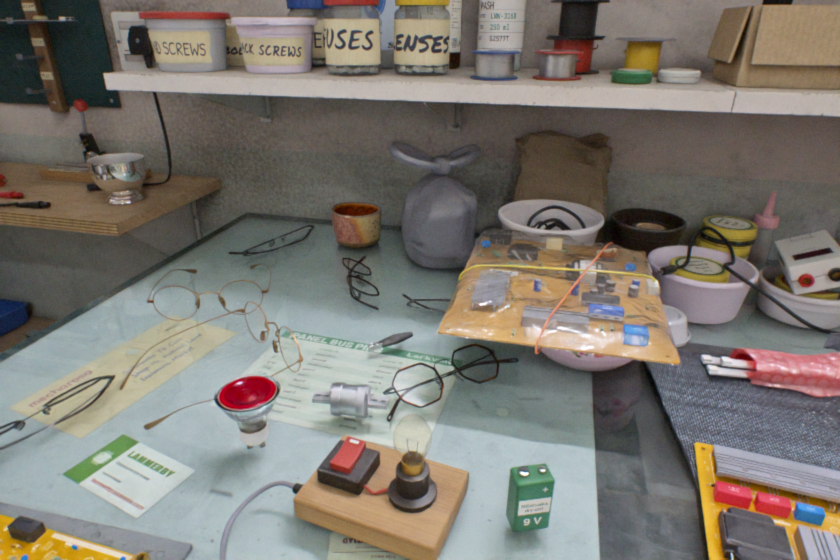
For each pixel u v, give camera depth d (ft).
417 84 1.974
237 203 3.336
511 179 2.858
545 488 1.191
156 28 2.250
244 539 1.266
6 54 3.294
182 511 1.337
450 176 2.934
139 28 2.803
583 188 2.589
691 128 2.552
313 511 1.227
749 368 1.762
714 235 2.400
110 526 1.233
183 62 2.300
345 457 1.269
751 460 1.367
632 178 2.707
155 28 2.252
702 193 2.654
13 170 3.432
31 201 2.842
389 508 1.214
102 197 2.911
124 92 3.220
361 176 3.062
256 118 3.078
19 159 3.619
